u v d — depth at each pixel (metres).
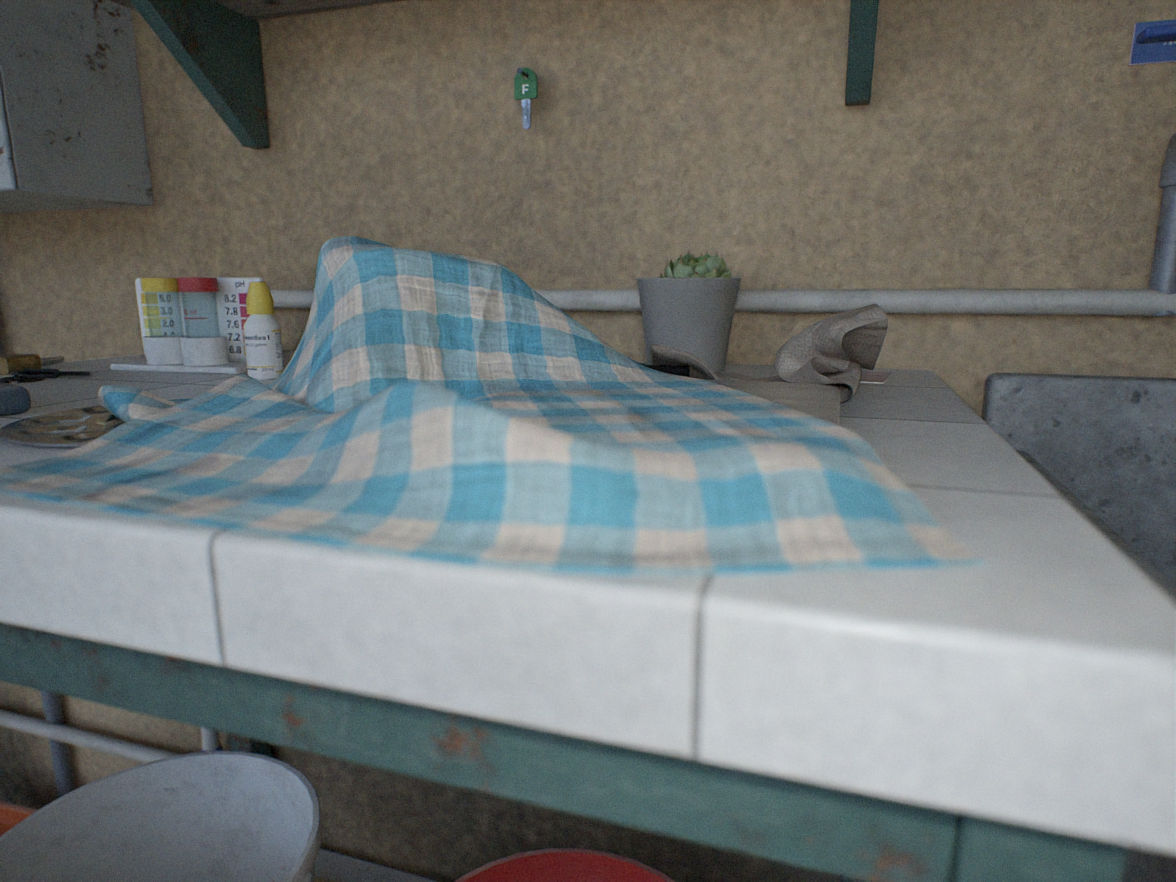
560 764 0.226
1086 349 0.625
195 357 0.651
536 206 0.752
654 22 0.682
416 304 0.409
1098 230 0.606
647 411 0.332
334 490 0.262
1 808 1.076
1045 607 0.175
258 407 0.370
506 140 0.748
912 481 0.287
